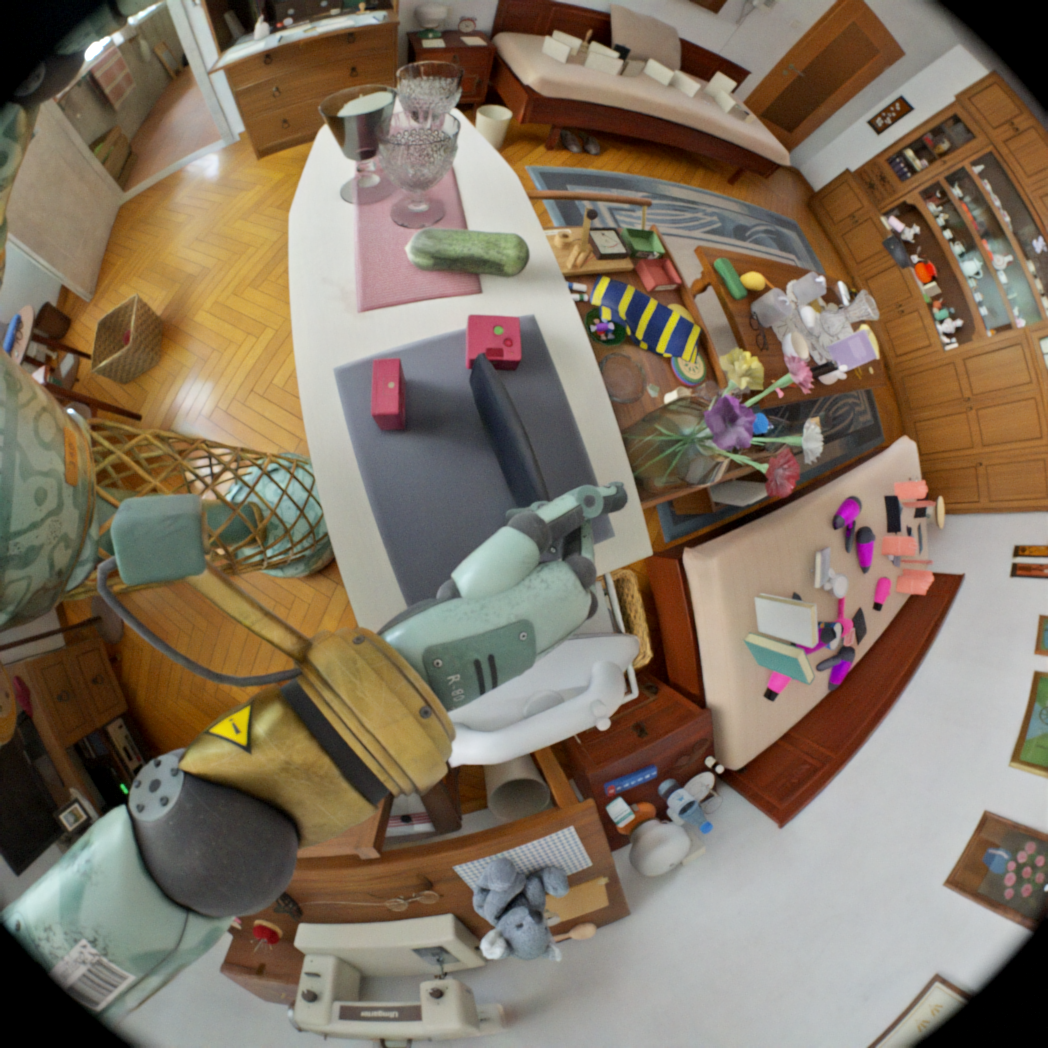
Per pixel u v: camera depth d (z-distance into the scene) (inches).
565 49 29.46
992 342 34.85
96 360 27.57
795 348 37.93
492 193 15.19
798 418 62.38
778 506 45.59
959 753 15.25
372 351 13.88
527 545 5.28
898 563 43.20
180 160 32.87
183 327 37.95
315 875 15.42
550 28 30.74
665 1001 9.71
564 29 31.07
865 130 38.73
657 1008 9.19
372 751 3.07
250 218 39.91
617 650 14.33
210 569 2.79
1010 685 14.77
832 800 23.63
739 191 65.29
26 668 12.98
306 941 12.12
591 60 31.74
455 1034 6.41
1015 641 18.55
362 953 12.65
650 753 31.41
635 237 28.21
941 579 44.12
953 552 50.51
